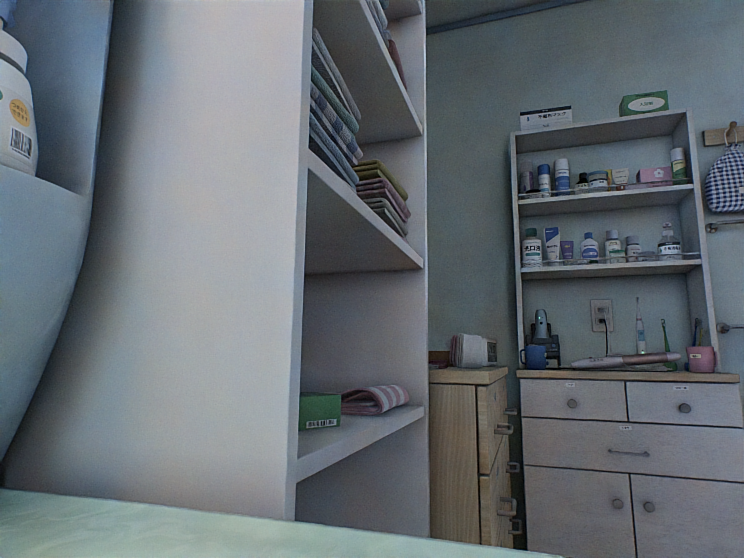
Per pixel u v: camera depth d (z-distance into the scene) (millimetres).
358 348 928
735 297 1759
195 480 386
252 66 438
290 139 412
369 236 675
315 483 910
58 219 373
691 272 1753
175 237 434
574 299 1926
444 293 2096
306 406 555
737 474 1413
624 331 1852
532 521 1557
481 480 849
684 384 1489
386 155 978
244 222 413
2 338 359
